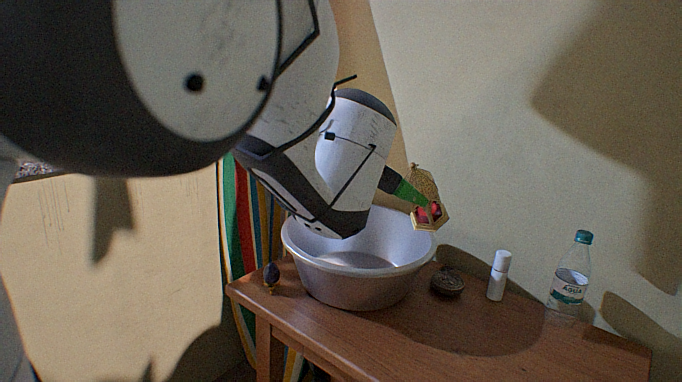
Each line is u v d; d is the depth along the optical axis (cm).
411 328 85.4
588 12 81.6
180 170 13.1
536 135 92.7
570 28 84.1
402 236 107.5
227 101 12.6
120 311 124.9
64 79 9.3
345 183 47.4
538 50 88.5
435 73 103.7
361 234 112.6
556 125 89.7
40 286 105.3
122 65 9.8
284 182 35.9
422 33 103.4
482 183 102.9
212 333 158.2
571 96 86.7
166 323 139.7
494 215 102.9
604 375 77.2
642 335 88.9
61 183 102.7
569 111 87.6
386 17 108.4
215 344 161.1
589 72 83.8
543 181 94.0
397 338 82.2
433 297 96.4
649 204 82.8
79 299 114.1
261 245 144.7
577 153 88.5
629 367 79.7
